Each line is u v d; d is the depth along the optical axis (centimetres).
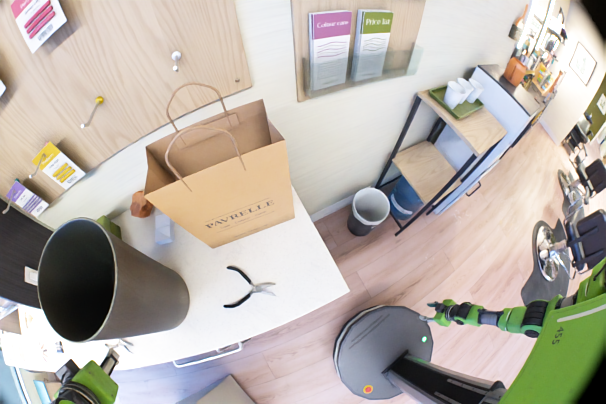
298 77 49.0
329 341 109.9
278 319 43.8
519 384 9.7
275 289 46.9
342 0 33.6
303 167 87.3
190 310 45.3
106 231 23.3
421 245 130.4
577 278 75.2
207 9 26.8
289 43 41.2
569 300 13.1
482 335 93.2
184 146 35.8
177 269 50.1
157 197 28.8
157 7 22.1
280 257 50.2
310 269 48.5
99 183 45.8
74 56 19.3
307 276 47.8
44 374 64.2
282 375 101.8
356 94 64.0
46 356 31.5
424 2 36.4
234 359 107.5
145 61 29.3
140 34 24.5
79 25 15.6
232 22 31.1
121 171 47.6
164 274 37.2
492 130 59.9
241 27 33.9
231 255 51.2
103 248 34.1
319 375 100.4
